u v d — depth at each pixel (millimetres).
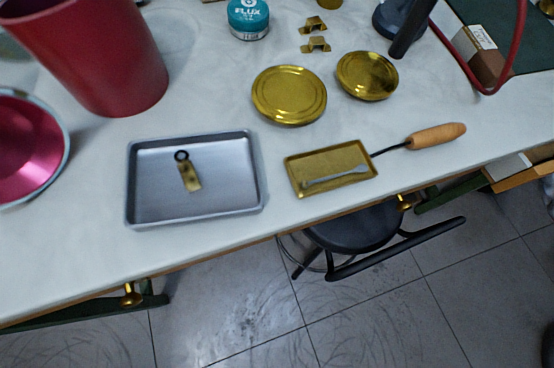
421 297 1100
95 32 208
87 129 275
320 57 345
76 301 319
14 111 209
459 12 401
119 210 244
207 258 353
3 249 223
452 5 407
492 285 1143
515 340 1062
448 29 389
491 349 1042
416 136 279
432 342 1035
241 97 308
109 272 222
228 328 999
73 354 929
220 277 1069
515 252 1212
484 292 1129
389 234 625
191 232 241
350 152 286
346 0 398
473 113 327
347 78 311
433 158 295
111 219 240
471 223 1253
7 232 229
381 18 362
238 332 996
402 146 282
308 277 1096
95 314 547
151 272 235
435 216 1253
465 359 1021
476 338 1054
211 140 273
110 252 229
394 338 1030
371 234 620
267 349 982
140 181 253
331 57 347
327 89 324
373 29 376
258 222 250
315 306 1054
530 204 1320
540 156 477
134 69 246
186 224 238
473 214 1273
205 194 253
